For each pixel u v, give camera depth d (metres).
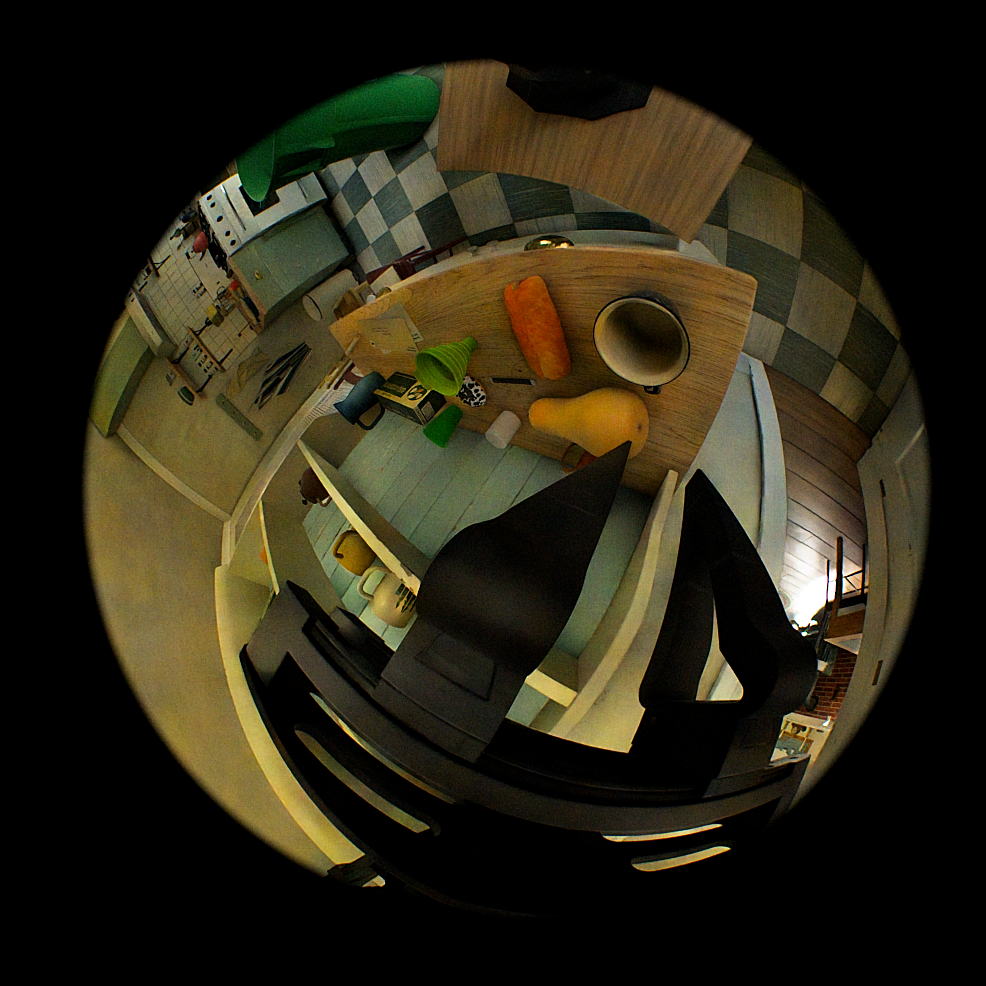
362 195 0.581
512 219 0.662
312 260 0.839
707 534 0.054
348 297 0.993
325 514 0.751
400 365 0.606
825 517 0.621
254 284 0.591
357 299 1.032
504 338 0.351
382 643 0.055
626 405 0.263
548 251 0.189
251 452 1.424
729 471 0.448
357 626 0.053
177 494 0.703
